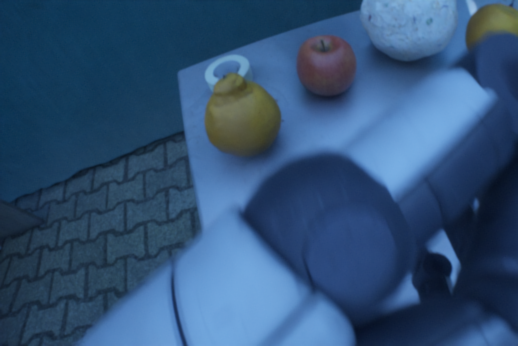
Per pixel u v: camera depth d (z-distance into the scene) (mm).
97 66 988
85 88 1038
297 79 330
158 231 1121
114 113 1180
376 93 295
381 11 264
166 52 1055
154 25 954
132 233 1135
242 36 1089
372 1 270
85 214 1240
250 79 339
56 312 952
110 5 825
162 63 1075
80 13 809
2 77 855
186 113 334
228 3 976
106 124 1202
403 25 257
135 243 1103
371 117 278
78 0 775
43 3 736
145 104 1195
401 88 292
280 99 316
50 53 869
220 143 245
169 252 1058
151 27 954
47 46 845
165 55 1061
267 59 363
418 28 250
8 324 953
